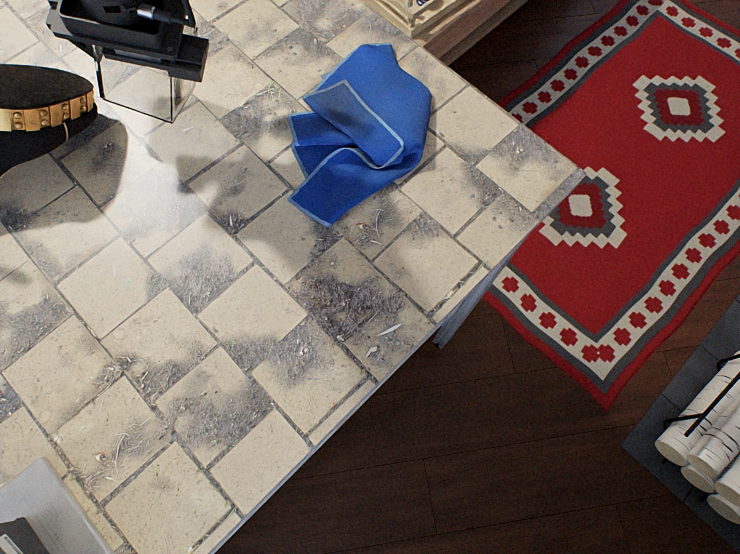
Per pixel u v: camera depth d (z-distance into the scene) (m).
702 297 1.472
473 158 0.576
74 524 0.429
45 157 0.570
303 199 0.553
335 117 0.577
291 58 0.625
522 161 0.575
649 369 1.395
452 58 1.615
